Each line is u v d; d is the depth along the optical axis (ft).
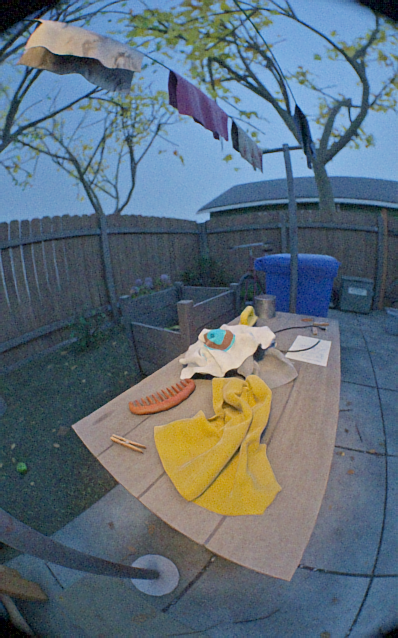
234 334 1.721
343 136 7.495
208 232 13.777
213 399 1.262
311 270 3.344
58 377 4.884
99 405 3.929
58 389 4.387
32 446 2.502
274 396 1.326
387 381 3.644
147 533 1.521
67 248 6.803
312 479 0.688
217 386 1.297
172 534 1.540
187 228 13.004
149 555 1.214
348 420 2.952
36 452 2.402
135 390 1.490
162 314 5.562
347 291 8.613
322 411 1.106
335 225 8.989
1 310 4.844
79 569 0.334
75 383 4.702
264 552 0.406
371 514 1.213
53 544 0.322
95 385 4.655
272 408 1.216
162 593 0.735
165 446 0.978
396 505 1.122
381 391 3.400
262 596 0.662
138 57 0.479
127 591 0.682
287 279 3.724
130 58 0.454
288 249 11.246
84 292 7.922
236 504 0.624
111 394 4.305
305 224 9.976
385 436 2.318
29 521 1.128
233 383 1.233
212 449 0.856
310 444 0.891
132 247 9.701
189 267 13.911
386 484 1.515
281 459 0.841
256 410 1.020
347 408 3.244
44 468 2.138
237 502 0.633
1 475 1.617
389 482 1.514
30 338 5.931
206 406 1.298
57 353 6.518
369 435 2.474
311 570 0.835
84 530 1.360
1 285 4.706
